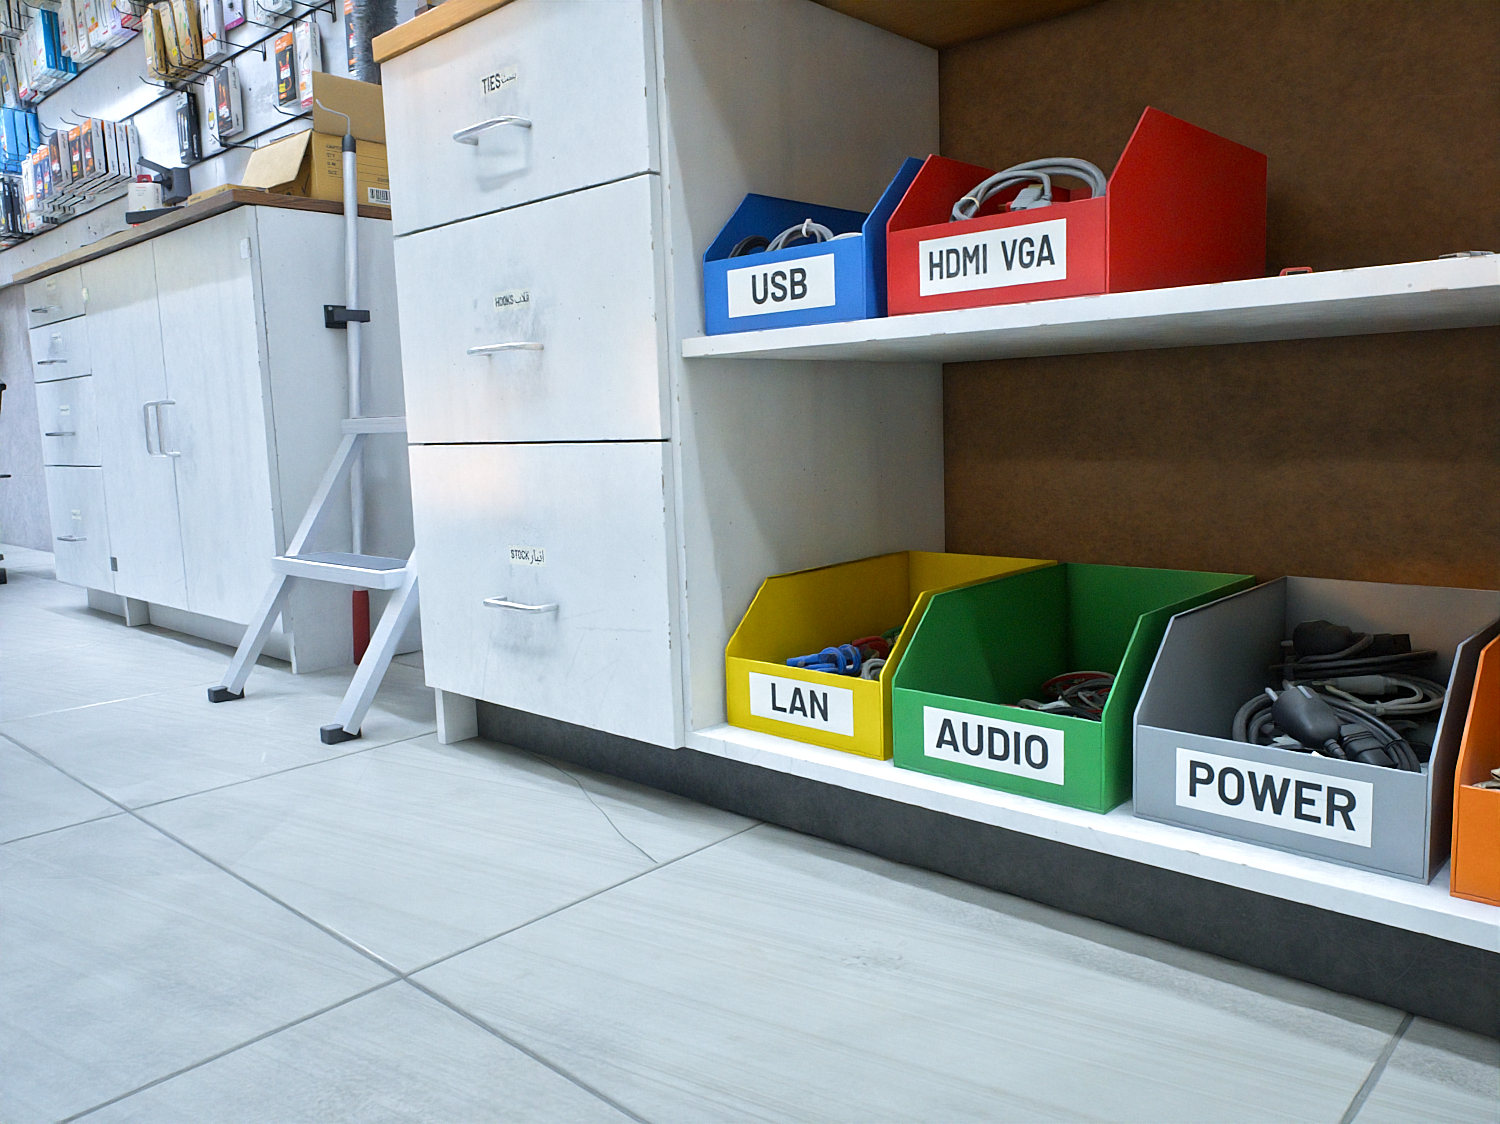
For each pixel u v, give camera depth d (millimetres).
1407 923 713
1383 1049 720
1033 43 1320
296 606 1941
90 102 3337
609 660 1208
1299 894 757
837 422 1301
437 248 1341
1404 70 1069
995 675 1138
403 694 1777
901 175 1004
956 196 1036
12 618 2677
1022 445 1390
